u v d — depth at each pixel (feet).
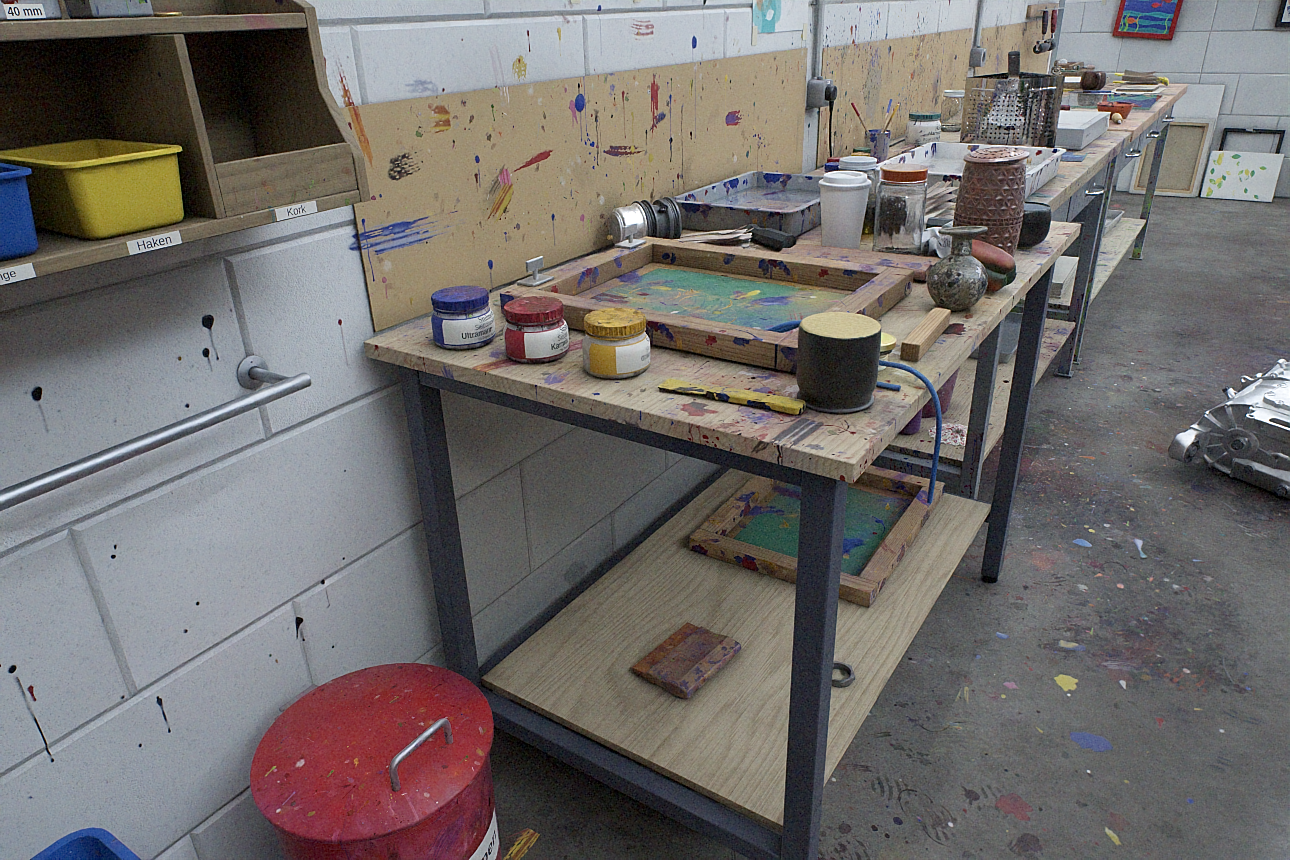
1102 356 11.199
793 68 7.243
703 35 6.065
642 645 5.344
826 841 4.874
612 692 4.986
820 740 3.681
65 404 3.166
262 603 4.062
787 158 7.514
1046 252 5.215
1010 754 5.391
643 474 6.700
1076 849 4.780
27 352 3.028
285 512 4.057
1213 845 4.777
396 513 4.644
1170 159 19.572
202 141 2.747
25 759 3.334
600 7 5.102
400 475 4.608
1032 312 6.001
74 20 2.498
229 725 4.060
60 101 2.909
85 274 3.127
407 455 4.618
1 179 2.349
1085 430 9.330
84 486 3.285
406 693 4.019
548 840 4.935
